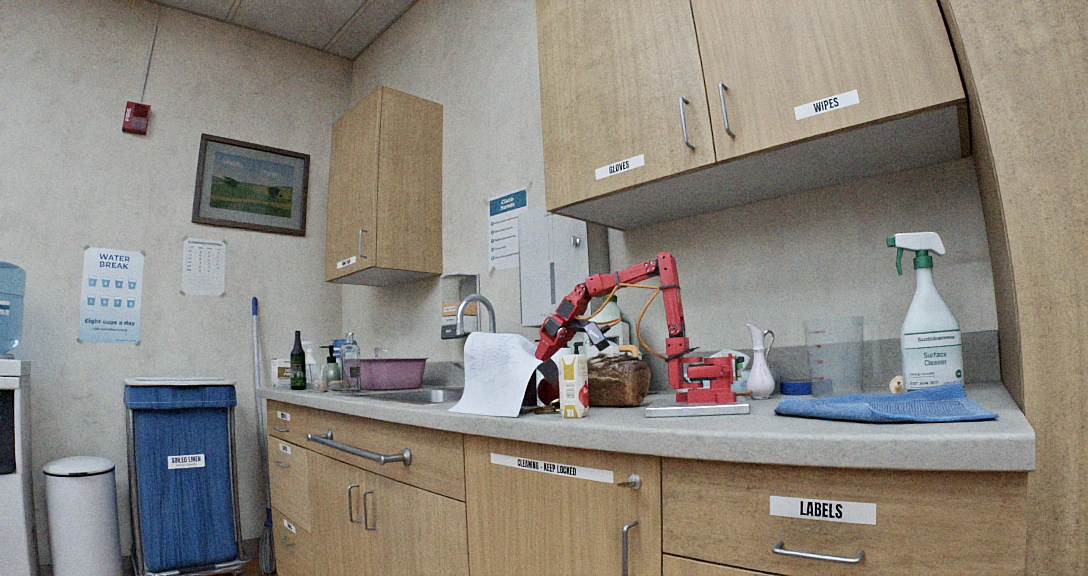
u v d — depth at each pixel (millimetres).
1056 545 426
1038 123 470
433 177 2189
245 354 2465
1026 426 399
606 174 1165
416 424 1107
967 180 869
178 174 2300
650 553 716
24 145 1791
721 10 960
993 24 502
